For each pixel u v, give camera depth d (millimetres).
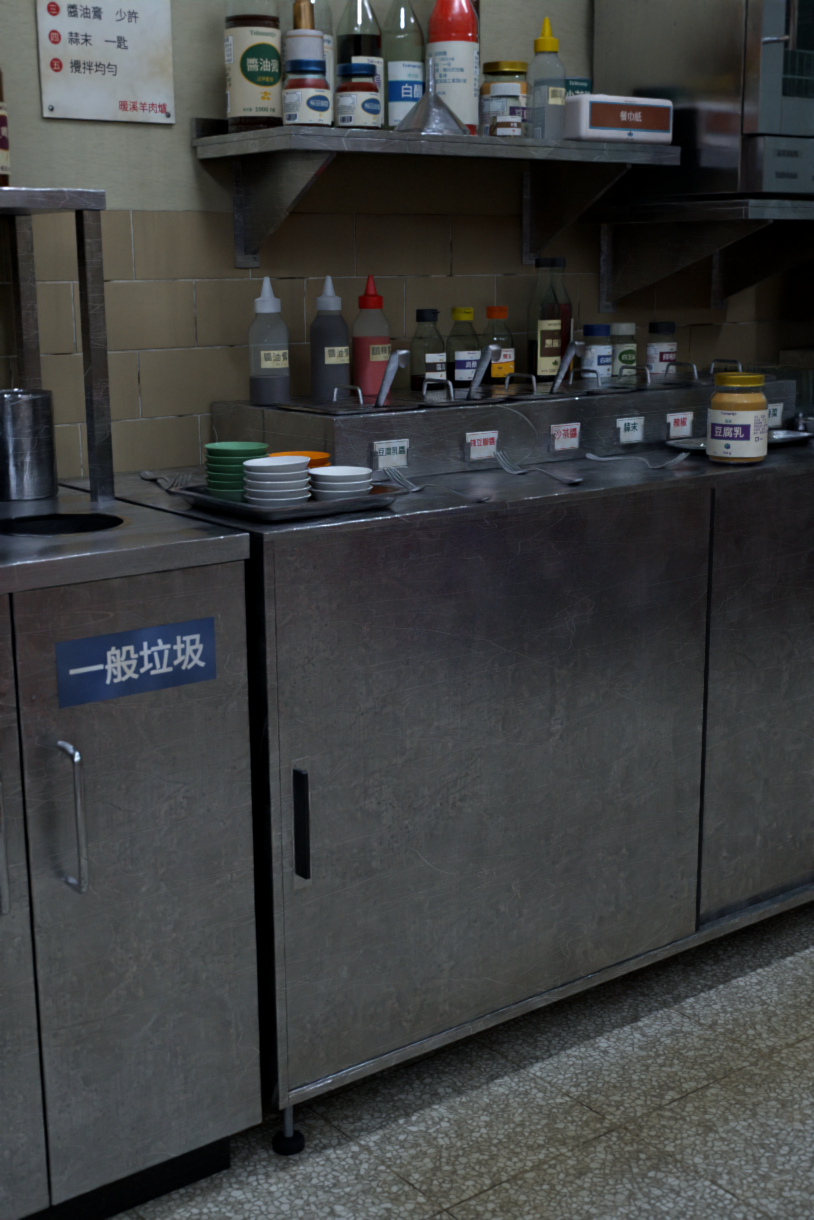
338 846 1954
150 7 2228
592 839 2241
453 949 2108
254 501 1884
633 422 2484
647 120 2515
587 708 2188
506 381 2488
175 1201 1943
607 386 2511
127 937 1797
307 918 1943
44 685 1678
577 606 2141
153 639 1750
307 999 1966
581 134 2452
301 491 1887
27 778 1684
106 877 1766
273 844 1886
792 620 2466
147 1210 1926
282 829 1895
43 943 1731
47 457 2064
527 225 2730
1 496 2045
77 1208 1879
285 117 2177
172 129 2288
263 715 1858
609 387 2530
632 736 2255
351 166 2490
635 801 2284
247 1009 1922
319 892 1948
